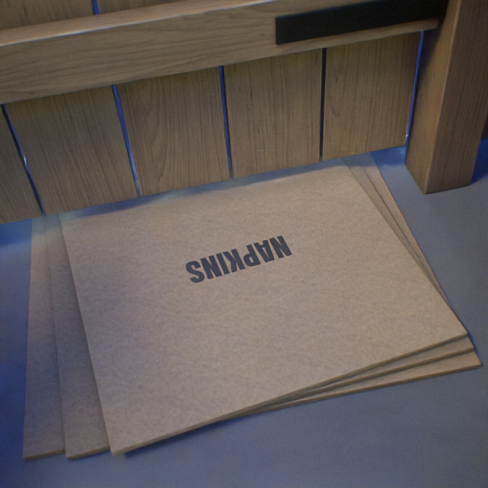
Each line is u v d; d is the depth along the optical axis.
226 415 0.851
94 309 0.979
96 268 1.036
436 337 0.910
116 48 0.872
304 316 0.948
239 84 0.999
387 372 0.896
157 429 0.838
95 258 1.051
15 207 1.065
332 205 1.104
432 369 0.903
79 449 0.838
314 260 1.021
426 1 0.923
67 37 0.846
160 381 0.887
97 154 1.029
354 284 0.983
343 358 0.895
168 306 0.975
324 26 0.914
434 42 1.001
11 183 1.031
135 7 0.881
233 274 1.011
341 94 1.056
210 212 1.109
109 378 0.895
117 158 1.043
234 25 0.887
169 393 0.873
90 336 0.945
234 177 1.125
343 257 1.022
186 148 1.061
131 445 0.826
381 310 0.947
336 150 1.136
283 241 1.052
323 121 1.088
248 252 1.041
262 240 1.057
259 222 1.086
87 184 1.065
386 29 0.945
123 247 1.064
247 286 0.993
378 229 1.059
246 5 0.871
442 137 1.074
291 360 0.898
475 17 0.929
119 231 1.091
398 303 0.954
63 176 1.044
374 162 1.213
